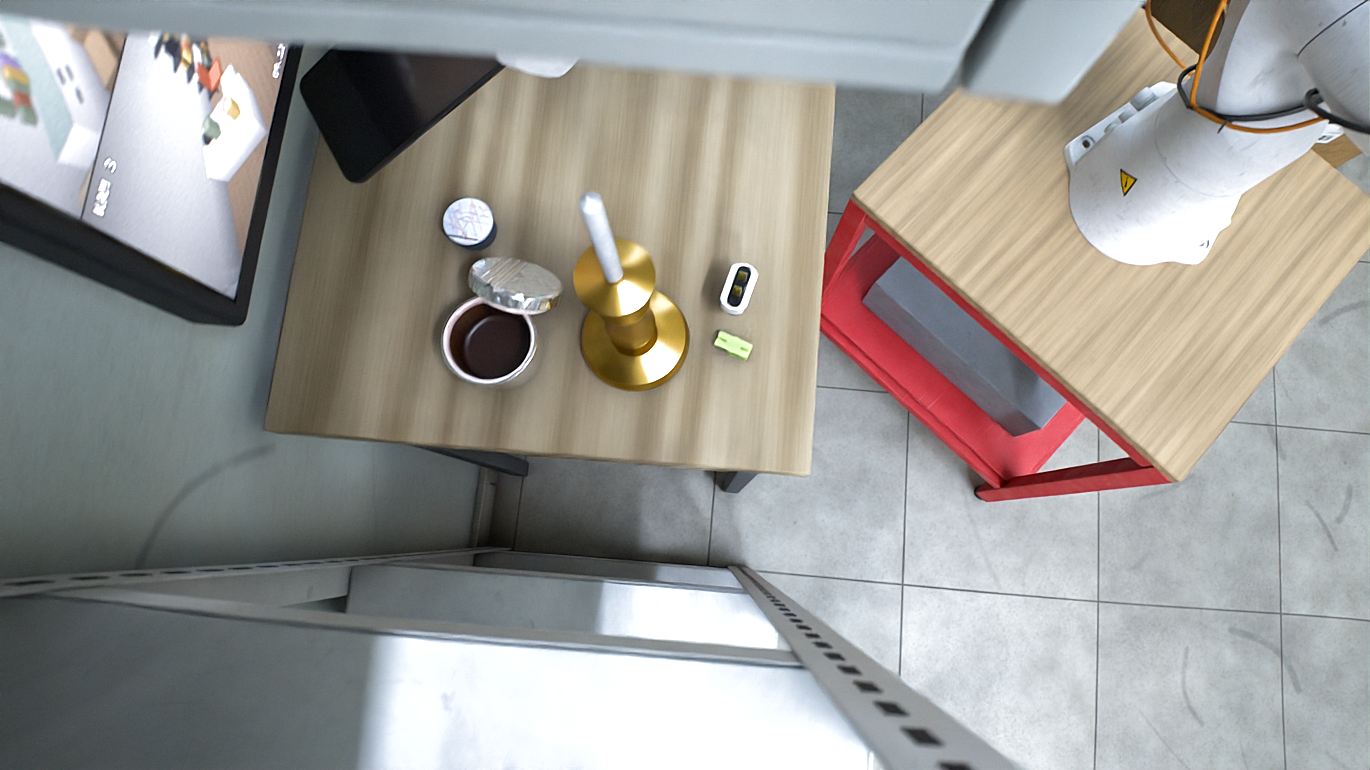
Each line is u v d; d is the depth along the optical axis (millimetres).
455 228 629
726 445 624
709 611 796
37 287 415
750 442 624
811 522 1345
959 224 837
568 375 632
